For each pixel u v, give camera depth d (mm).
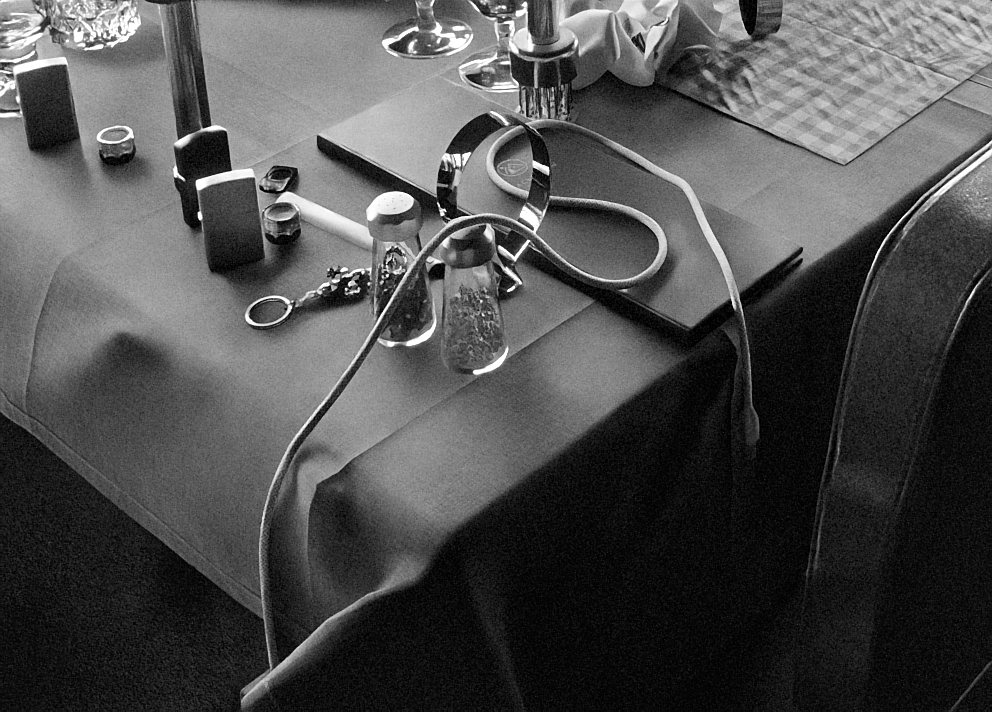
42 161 1229
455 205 1029
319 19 1439
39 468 2162
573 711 1025
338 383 965
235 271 1107
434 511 908
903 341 801
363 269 1096
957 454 853
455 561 893
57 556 2024
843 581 888
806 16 1446
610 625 1030
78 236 1142
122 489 1071
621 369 1017
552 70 1250
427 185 1176
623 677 1060
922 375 800
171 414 1027
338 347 1035
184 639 1910
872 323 811
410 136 1236
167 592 1974
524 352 1032
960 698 1058
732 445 1086
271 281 1097
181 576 1996
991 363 828
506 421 974
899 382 811
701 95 1320
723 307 1052
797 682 946
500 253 1092
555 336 1046
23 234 1149
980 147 1258
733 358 1045
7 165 1224
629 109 1302
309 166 1225
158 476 1036
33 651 1894
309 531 932
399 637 885
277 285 1093
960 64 1369
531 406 986
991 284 780
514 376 1011
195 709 1823
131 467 1056
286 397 993
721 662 1201
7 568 2006
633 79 1340
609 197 1163
